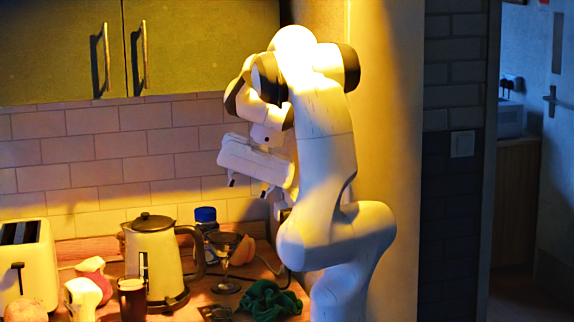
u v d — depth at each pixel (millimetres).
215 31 2147
